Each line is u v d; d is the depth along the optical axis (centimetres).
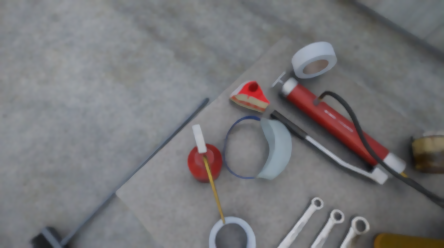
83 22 182.0
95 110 154.9
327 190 56.9
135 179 56.6
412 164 60.0
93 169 140.6
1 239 125.5
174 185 56.4
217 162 49.1
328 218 54.6
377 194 56.9
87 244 125.8
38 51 170.8
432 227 54.5
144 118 153.7
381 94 165.5
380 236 51.7
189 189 56.1
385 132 63.0
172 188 56.1
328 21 189.5
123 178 139.1
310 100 59.8
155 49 174.5
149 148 146.4
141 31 180.4
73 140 146.9
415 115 160.1
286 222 54.0
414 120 158.7
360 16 192.5
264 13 190.8
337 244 52.6
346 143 58.4
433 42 175.9
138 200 54.9
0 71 163.7
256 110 63.7
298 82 62.3
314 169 58.8
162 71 167.5
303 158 59.8
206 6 191.8
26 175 138.2
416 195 57.1
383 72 172.5
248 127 62.5
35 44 173.0
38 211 131.1
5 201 132.6
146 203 54.7
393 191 57.3
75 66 167.0
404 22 180.3
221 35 181.1
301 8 194.0
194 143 60.4
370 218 54.8
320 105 59.3
